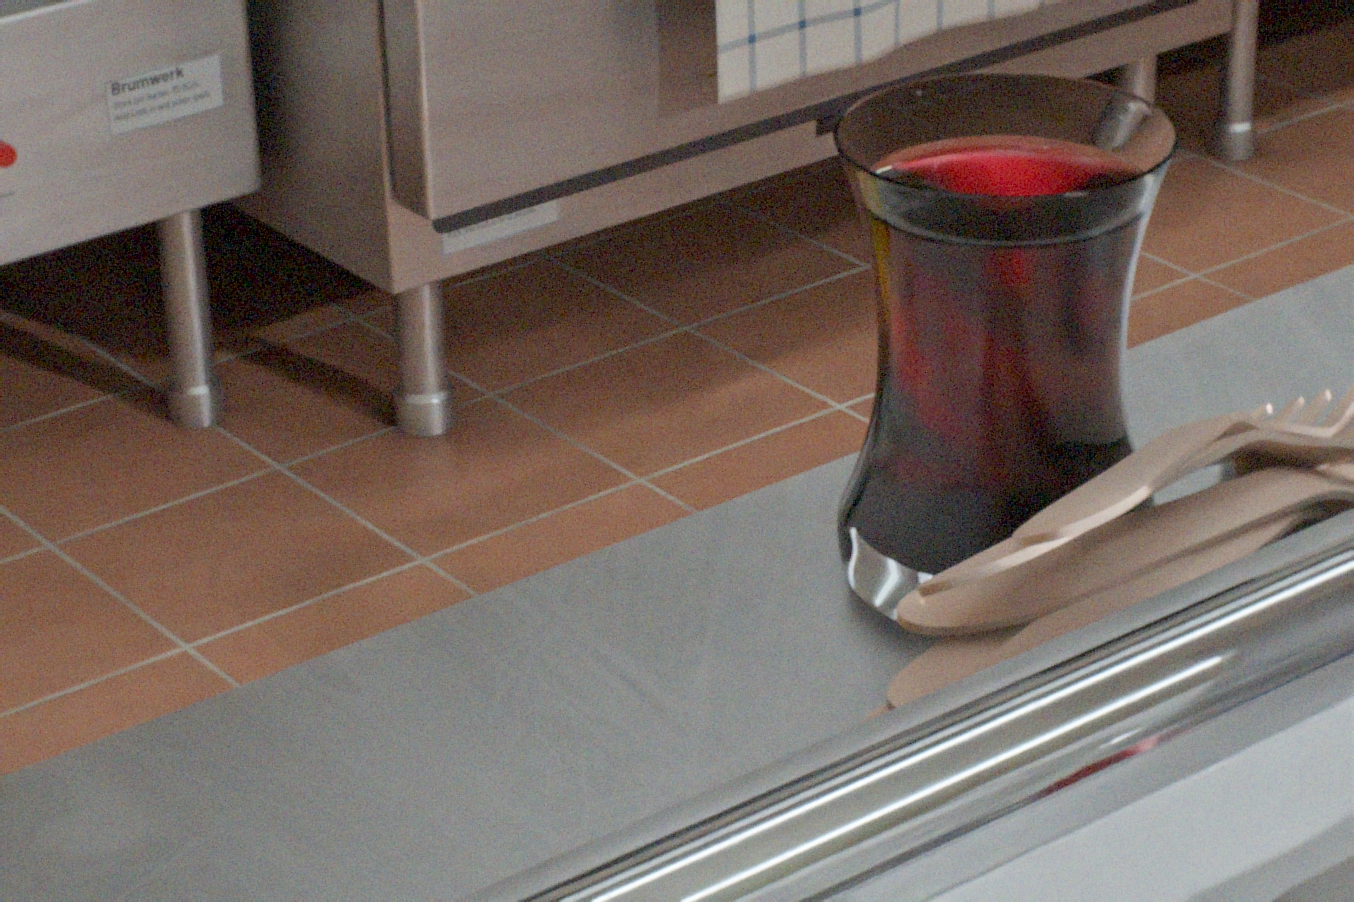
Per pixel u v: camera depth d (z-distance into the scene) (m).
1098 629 0.444
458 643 0.592
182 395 2.701
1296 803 0.402
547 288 2.943
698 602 0.603
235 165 2.610
